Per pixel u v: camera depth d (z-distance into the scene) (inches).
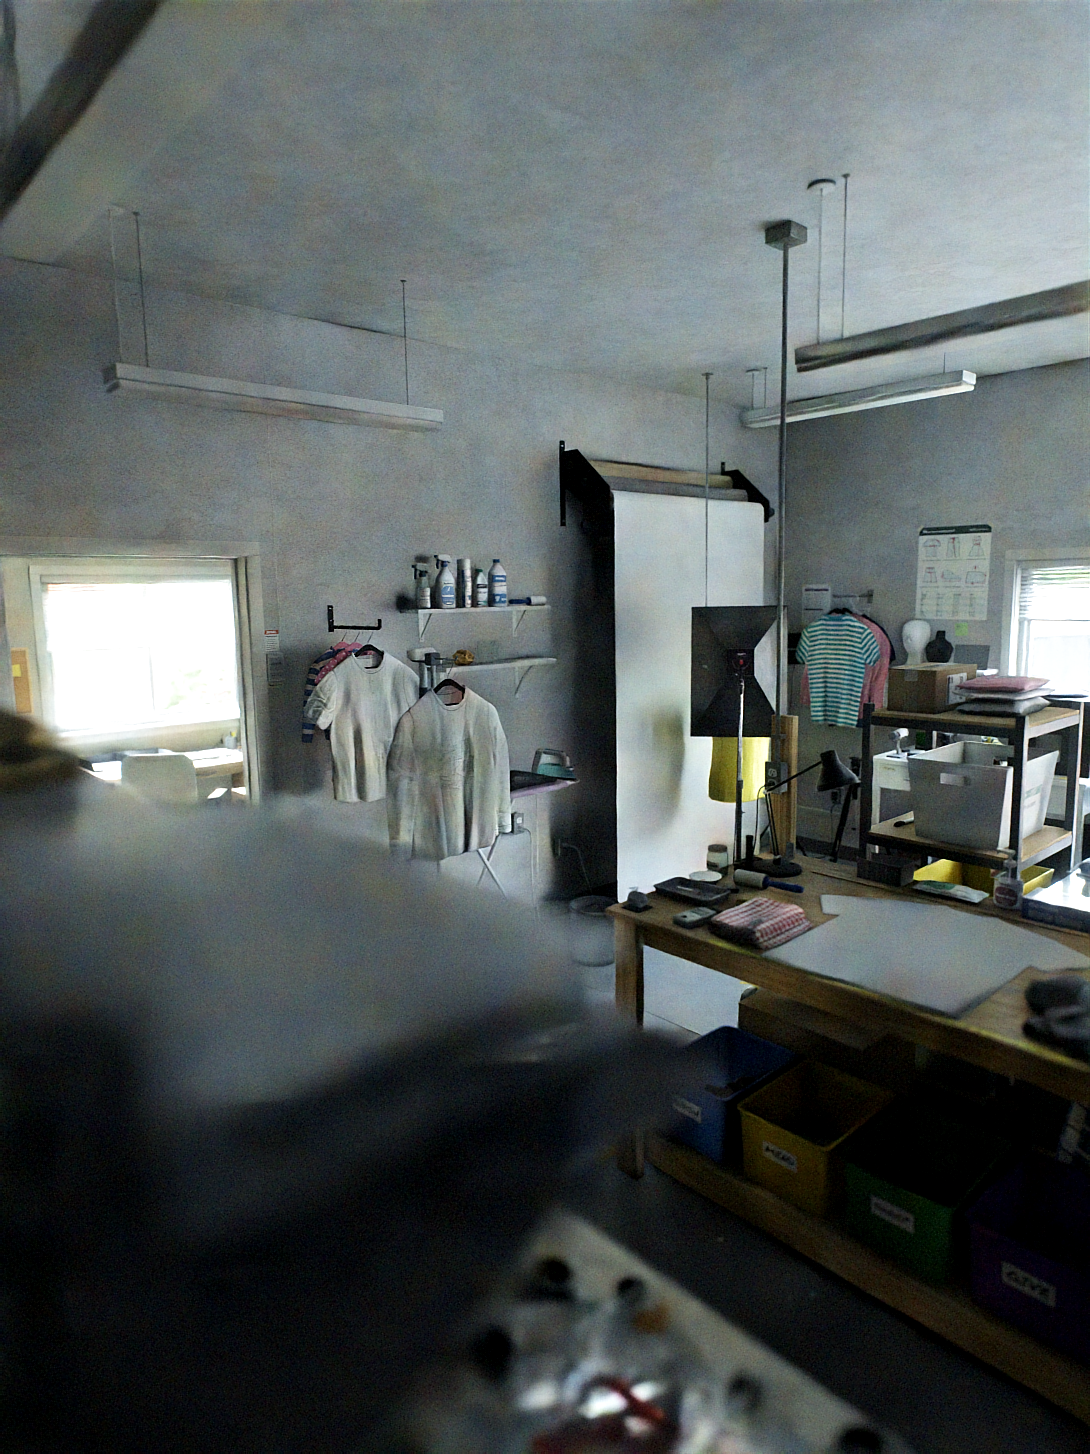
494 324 159.76
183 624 262.49
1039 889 107.28
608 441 204.34
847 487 234.19
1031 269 137.11
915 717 120.81
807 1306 93.14
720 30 77.09
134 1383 9.81
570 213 113.66
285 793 159.06
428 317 155.01
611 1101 15.15
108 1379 9.61
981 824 117.73
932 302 152.14
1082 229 121.99
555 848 203.87
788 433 245.17
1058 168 103.93
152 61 43.34
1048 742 201.64
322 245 122.44
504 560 187.31
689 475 217.51
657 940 108.59
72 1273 9.27
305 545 157.43
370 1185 13.10
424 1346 13.33
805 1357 86.97
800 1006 120.39
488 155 98.24
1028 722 111.11
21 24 74.49
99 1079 9.28
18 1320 10.07
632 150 97.75
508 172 102.29
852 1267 93.07
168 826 22.11
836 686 224.03
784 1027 116.78
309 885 17.43
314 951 14.91
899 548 225.65
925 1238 87.56
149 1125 9.66
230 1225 12.30
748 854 120.94
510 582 188.91
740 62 81.83
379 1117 14.20
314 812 163.18
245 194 106.57
